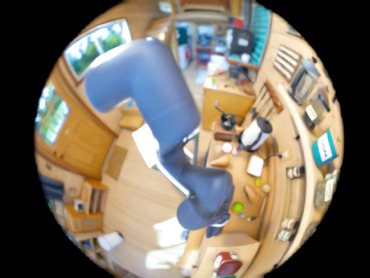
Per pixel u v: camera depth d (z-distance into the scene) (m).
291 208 0.215
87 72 0.056
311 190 0.087
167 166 0.207
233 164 0.567
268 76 0.587
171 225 1.065
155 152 0.186
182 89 0.109
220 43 2.306
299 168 0.238
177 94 0.105
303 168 0.225
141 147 0.636
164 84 0.096
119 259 0.539
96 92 0.071
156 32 1.338
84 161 1.064
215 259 0.183
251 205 0.437
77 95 0.672
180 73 0.109
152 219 1.104
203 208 0.149
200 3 0.596
